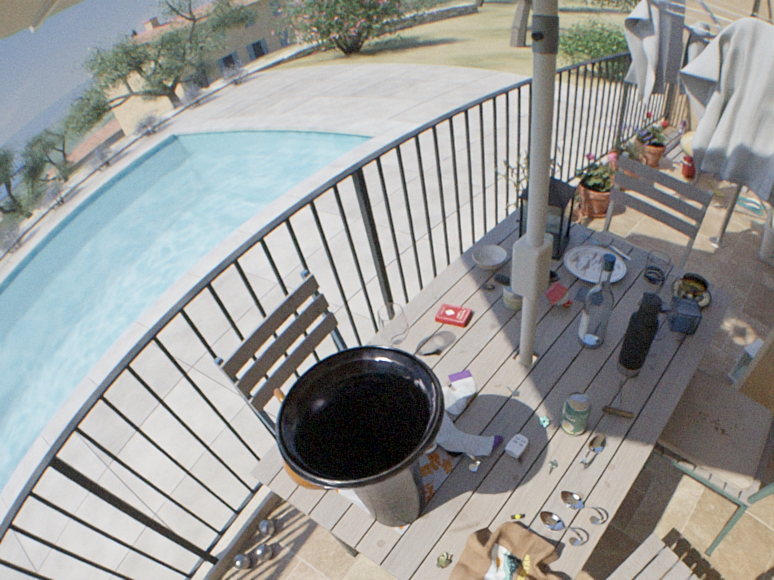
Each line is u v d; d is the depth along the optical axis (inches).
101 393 38.59
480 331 49.18
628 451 43.57
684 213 56.62
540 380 46.63
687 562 69.45
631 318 39.53
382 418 35.53
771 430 55.85
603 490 42.50
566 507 42.23
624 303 49.61
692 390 56.51
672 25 48.38
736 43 32.66
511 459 44.02
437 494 43.42
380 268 64.55
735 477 52.65
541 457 43.90
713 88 44.38
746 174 55.22
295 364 54.00
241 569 72.18
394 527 42.66
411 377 30.94
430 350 48.74
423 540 42.16
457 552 41.62
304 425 31.05
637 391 45.63
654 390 45.62
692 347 47.19
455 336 49.16
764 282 87.97
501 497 42.92
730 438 54.09
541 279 36.17
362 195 51.53
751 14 52.36
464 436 44.91
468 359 48.01
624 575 51.38
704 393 56.57
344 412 33.86
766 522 70.44
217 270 42.51
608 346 47.63
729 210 82.01
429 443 28.30
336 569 72.84
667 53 51.52
